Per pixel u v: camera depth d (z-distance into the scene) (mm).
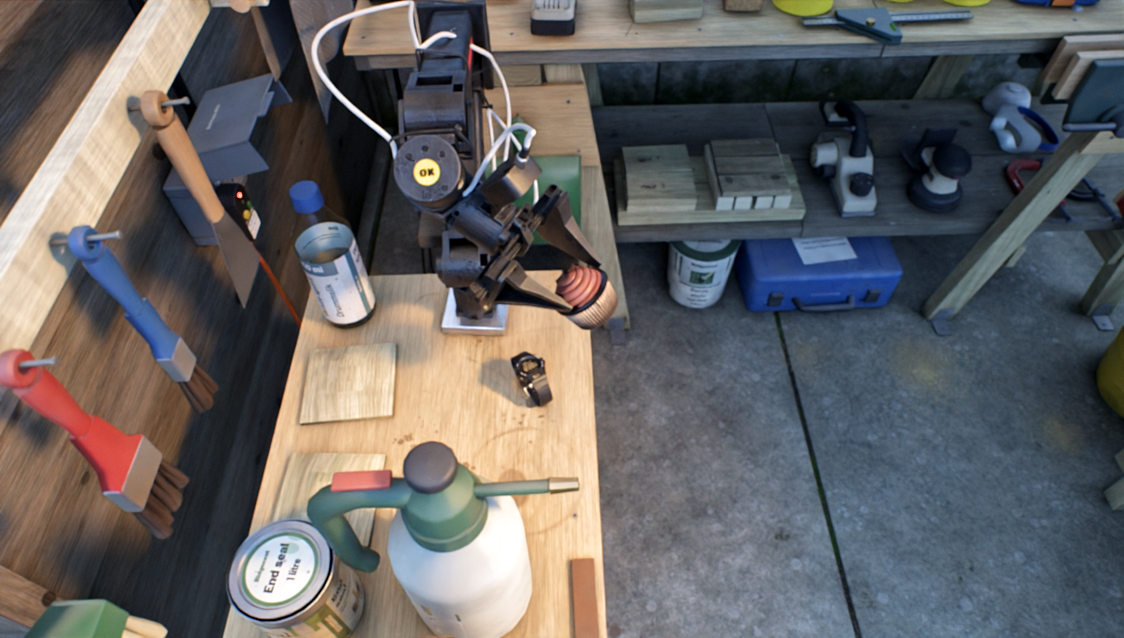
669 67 2337
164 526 586
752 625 1475
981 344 1906
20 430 805
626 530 1600
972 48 1276
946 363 1869
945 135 1727
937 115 1986
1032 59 1391
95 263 513
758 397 1808
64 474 870
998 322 1950
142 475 556
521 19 1275
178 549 1117
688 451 1718
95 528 924
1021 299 1999
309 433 929
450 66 763
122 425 985
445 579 630
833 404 1795
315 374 969
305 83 1736
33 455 821
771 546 1576
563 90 1331
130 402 1005
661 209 1695
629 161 1755
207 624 1199
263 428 1444
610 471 1687
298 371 988
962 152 1673
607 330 1939
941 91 2020
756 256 1910
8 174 797
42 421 836
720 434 1745
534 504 868
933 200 1726
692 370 1859
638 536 1591
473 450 913
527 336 1022
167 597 1083
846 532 1594
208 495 1215
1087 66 1206
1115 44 1229
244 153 1047
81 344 907
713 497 1646
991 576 1534
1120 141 1468
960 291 1857
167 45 667
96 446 506
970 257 1794
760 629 1470
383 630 780
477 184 732
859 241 1942
